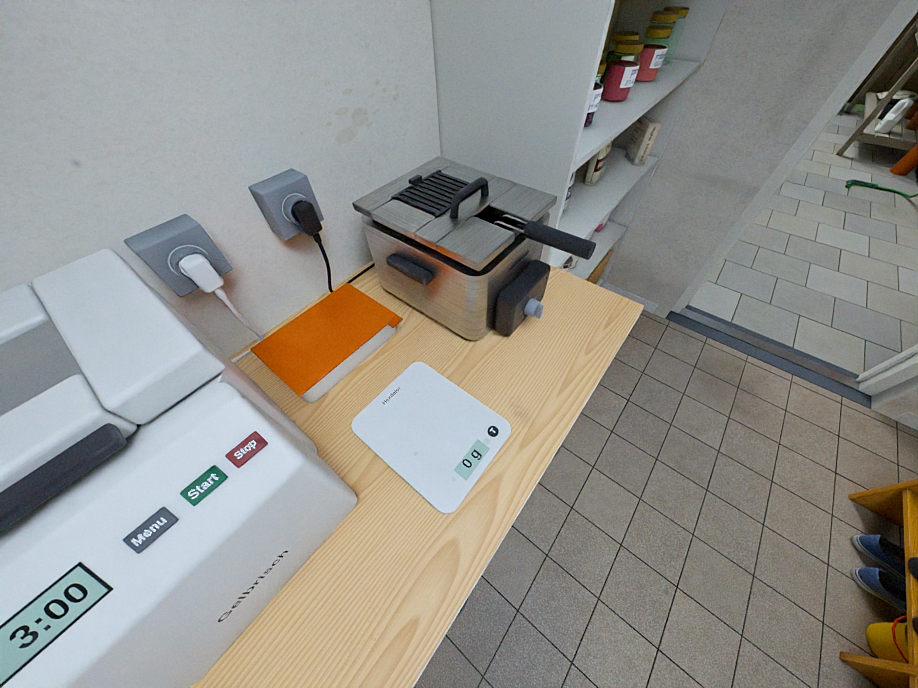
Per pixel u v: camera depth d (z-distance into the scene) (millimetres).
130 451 251
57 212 371
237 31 415
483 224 518
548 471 1337
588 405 1518
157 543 238
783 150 1134
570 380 577
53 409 233
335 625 379
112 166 387
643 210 1549
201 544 248
